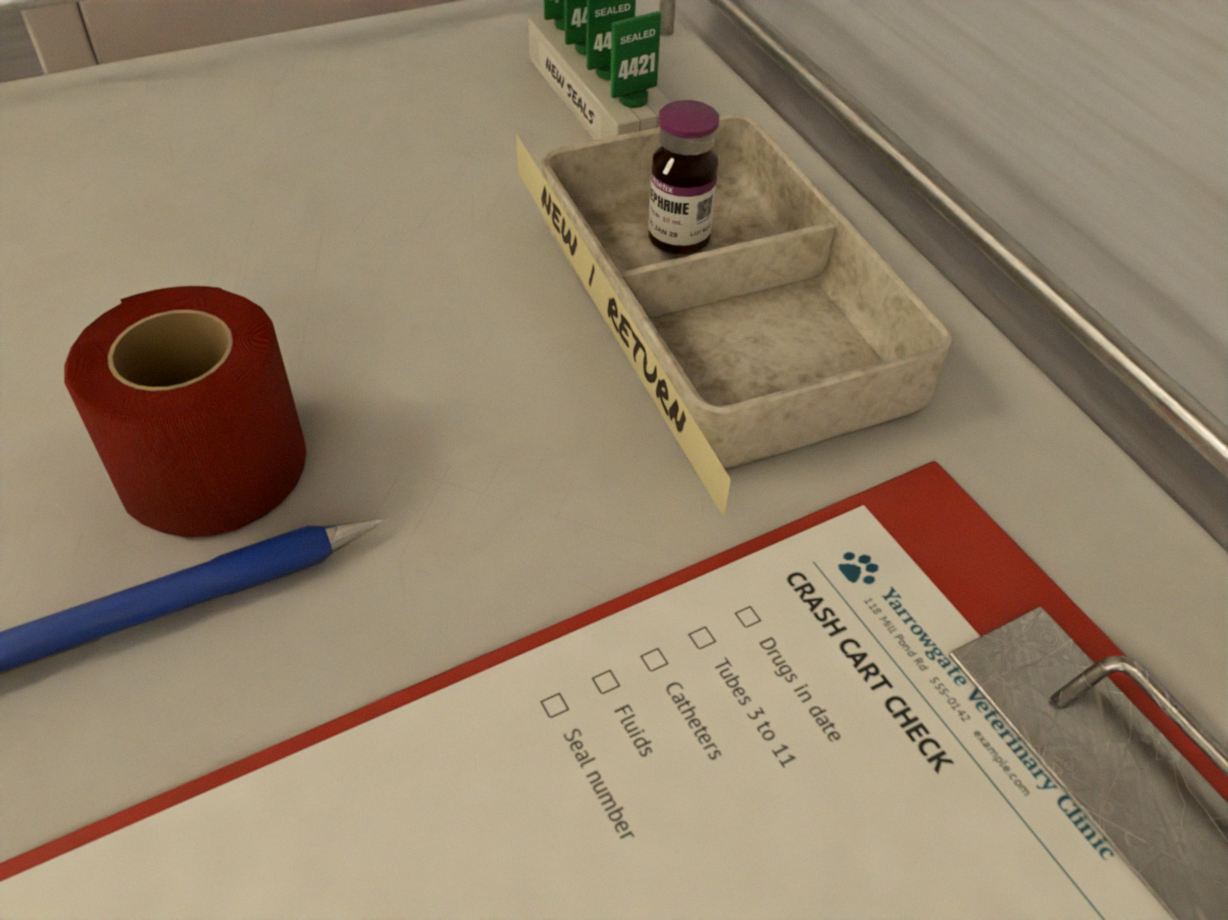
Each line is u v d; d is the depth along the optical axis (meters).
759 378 0.369
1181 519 0.336
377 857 0.256
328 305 0.396
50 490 0.335
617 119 0.445
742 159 0.444
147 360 0.321
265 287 0.402
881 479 0.345
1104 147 0.382
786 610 0.305
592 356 0.380
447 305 0.397
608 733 0.279
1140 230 0.378
